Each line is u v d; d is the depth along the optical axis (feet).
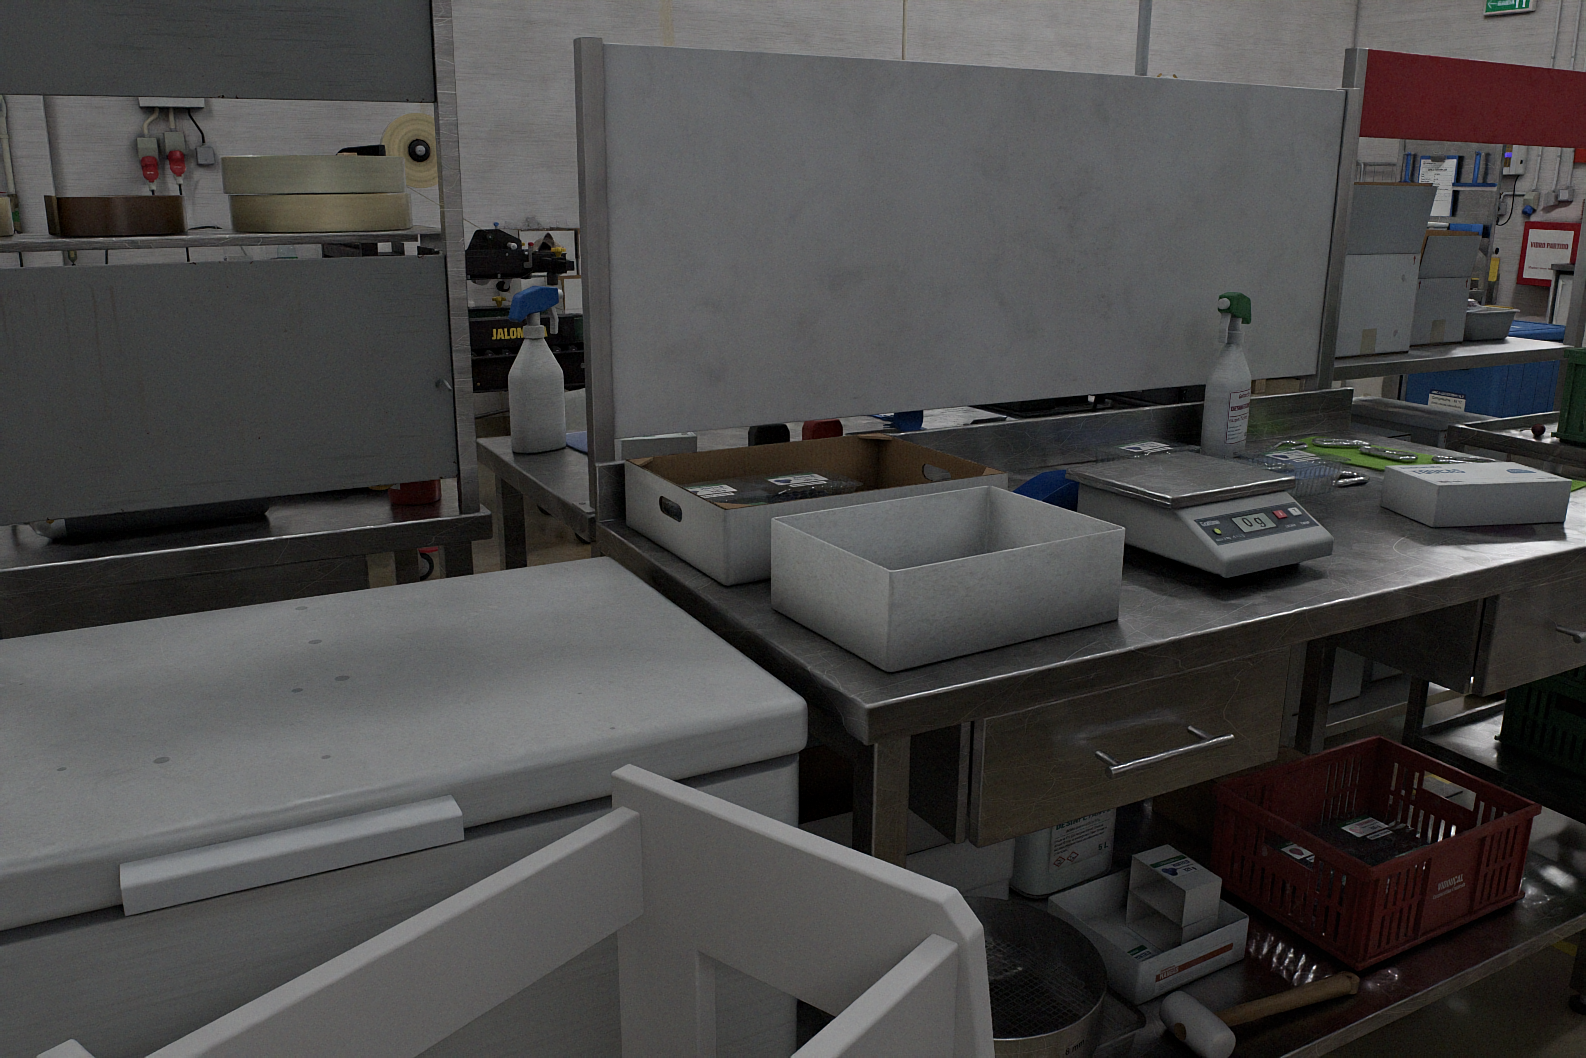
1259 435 7.368
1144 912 6.219
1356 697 9.451
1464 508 5.492
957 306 6.346
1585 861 8.126
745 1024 3.926
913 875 2.461
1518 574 5.031
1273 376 7.562
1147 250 6.854
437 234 5.731
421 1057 3.410
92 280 4.747
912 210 6.088
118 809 3.025
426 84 5.160
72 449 4.852
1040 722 3.991
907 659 3.847
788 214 5.780
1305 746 8.062
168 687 3.765
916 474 5.742
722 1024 3.882
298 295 5.115
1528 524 5.562
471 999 2.522
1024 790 4.030
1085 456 6.757
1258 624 4.325
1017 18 24.846
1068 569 4.122
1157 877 6.200
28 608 5.106
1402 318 8.671
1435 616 5.295
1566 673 7.610
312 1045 2.225
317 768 3.254
